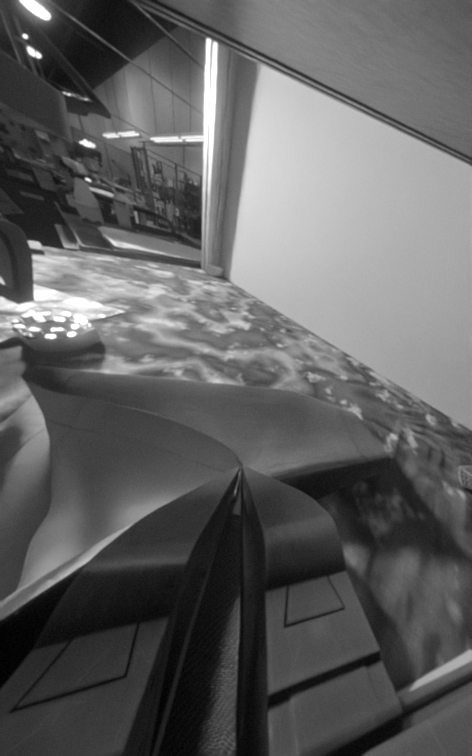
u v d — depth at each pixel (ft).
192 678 0.211
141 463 0.342
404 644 0.316
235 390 0.599
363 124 0.808
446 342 0.886
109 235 1.937
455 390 0.930
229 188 1.452
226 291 1.590
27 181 4.942
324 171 0.973
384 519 0.470
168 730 0.190
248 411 0.536
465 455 0.773
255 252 1.510
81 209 2.289
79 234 2.015
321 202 1.037
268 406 0.564
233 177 1.387
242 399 0.570
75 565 0.193
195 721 0.192
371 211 0.899
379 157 0.812
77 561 0.202
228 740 0.183
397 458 0.648
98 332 0.708
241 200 1.414
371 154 0.826
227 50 1.027
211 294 1.419
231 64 1.054
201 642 0.229
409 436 0.763
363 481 0.538
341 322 1.218
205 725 0.190
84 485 0.311
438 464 0.684
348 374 1.039
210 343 0.876
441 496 0.576
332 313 1.238
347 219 0.981
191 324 0.966
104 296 0.932
